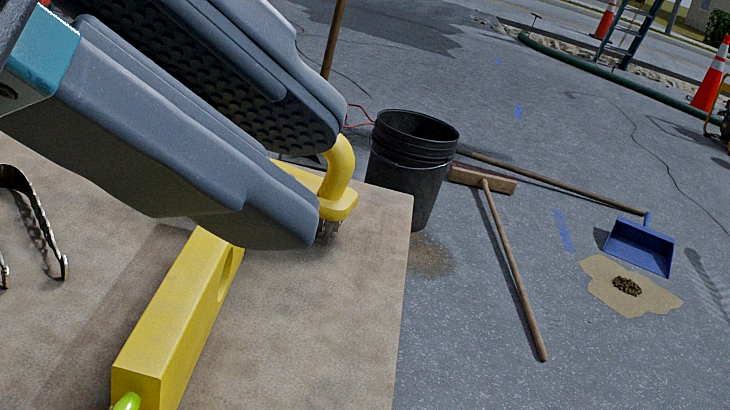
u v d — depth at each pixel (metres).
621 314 2.167
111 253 0.412
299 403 0.334
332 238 0.504
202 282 0.321
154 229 0.452
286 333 0.385
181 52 0.132
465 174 2.867
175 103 0.113
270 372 0.350
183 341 0.287
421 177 2.237
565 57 6.992
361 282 0.457
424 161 2.203
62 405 0.287
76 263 0.391
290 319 0.398
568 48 9.503
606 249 2.635
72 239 0.414
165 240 0.443
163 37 0.128
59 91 0.093
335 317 0.412
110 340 0.338
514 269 2.216
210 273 0.330
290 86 0.139
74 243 0.410
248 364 0.352
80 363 0.316
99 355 0.326
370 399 0.350
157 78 0.110
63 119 0.100
